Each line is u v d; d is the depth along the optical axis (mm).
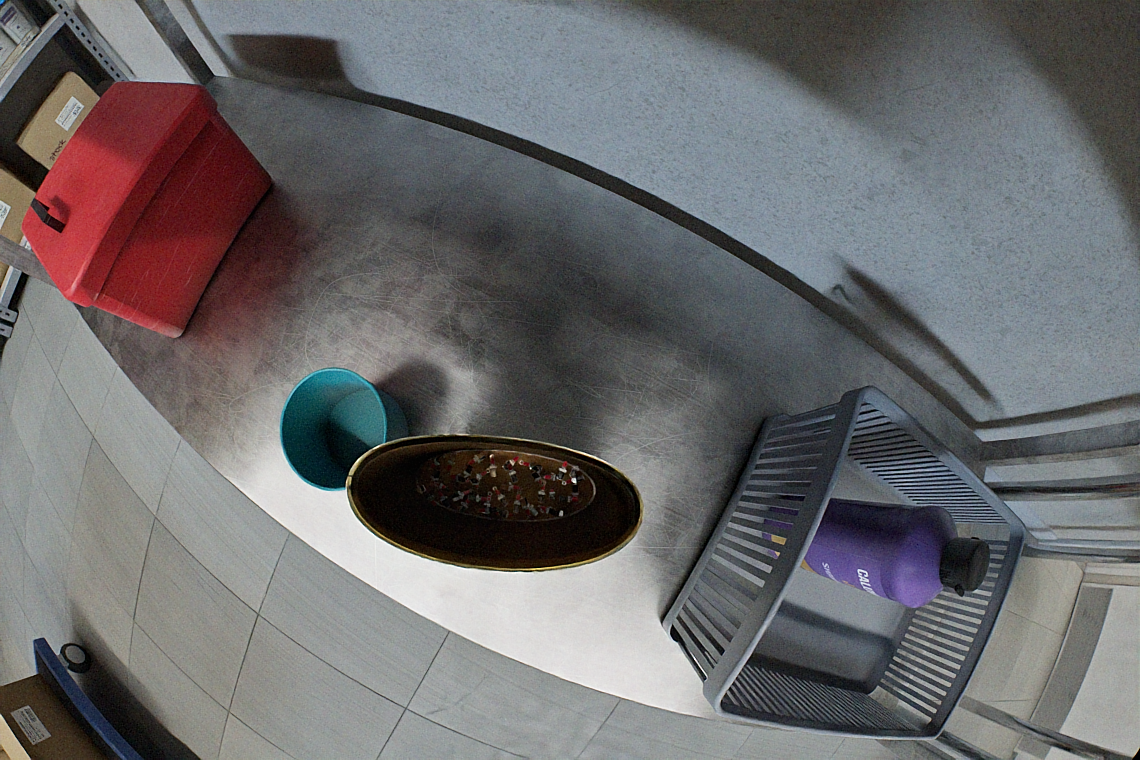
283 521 384
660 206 528
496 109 481
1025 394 352
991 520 304
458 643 547
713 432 431
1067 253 174
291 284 436
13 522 446
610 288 455
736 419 435
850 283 449
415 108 538
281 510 386
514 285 450
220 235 412
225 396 405
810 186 358
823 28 198
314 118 488
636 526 260
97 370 576
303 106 493
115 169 246
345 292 438
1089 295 174
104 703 388
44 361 559
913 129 223
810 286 504
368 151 477
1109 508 295
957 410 507
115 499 529
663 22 270
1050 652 530
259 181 433
